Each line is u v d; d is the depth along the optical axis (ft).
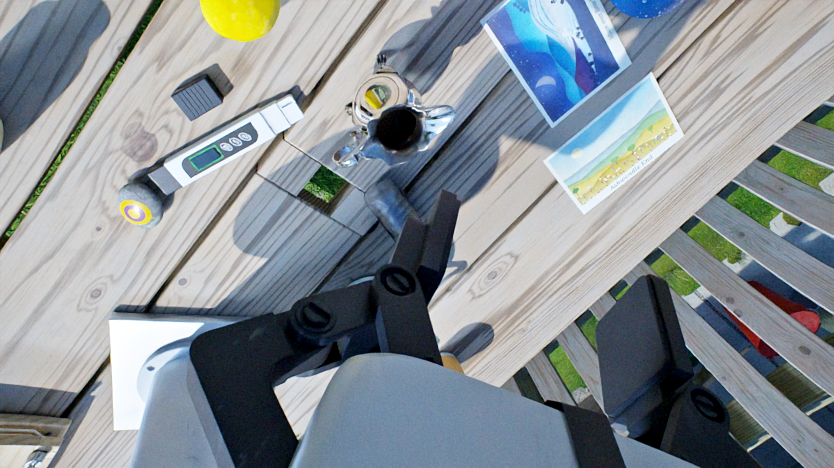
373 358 0.324
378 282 0.403
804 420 3.095
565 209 2.064
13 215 1.573
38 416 1.970
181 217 1.698
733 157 3.350
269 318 0.374
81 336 1.851
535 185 1.966
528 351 3.916
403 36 1.554
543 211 2.043
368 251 1.948
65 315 1.791
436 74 1.641
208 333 0.349
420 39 1.570
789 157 5.448
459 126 1.810
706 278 3.916
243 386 0.330
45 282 1.708
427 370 0.330
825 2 1.838
